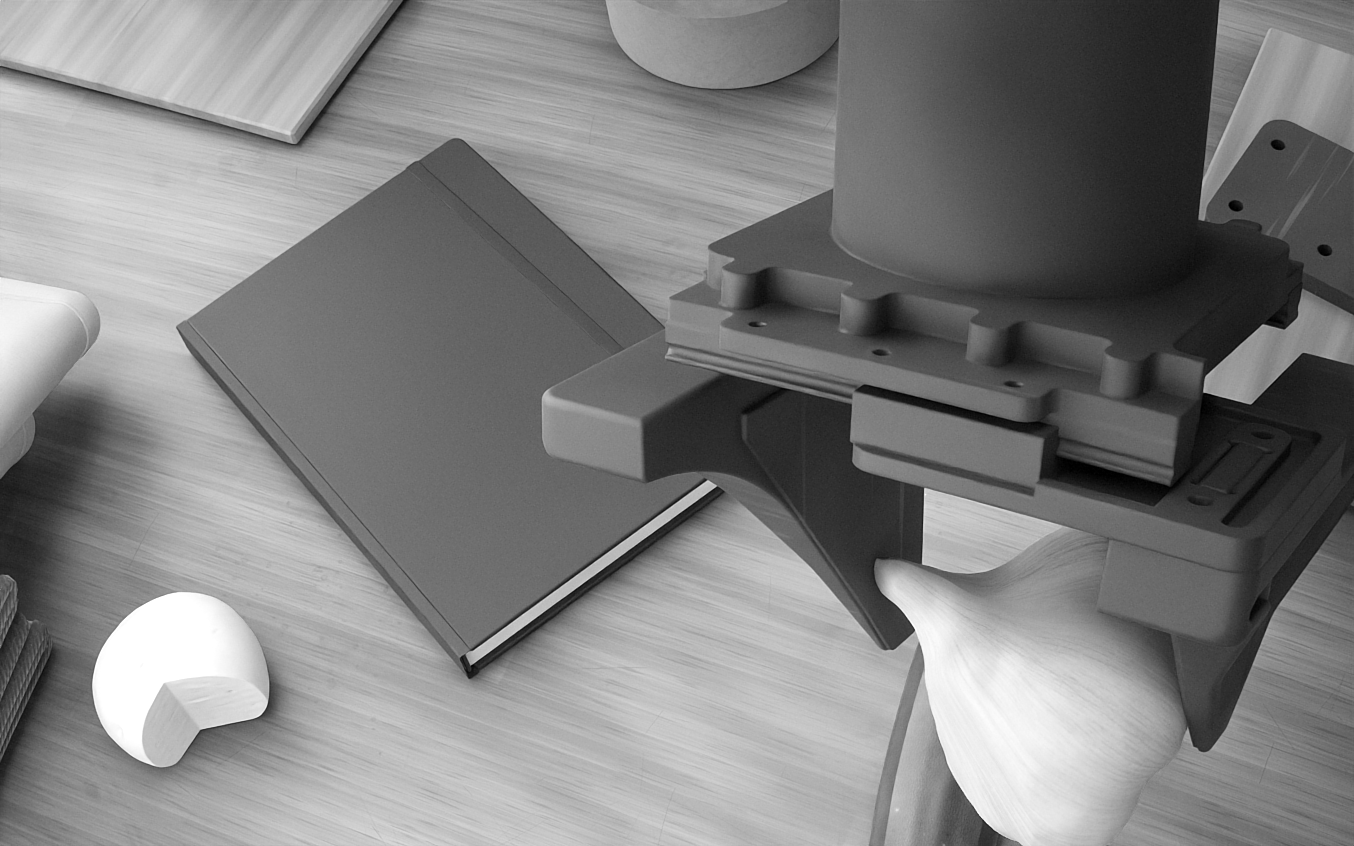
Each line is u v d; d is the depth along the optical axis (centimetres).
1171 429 24.7
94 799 75.3
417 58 86.4
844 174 28.3
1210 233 29.8
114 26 90.1
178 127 87.9
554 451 30.6
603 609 73.6
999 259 26.7
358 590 76.2
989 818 37.6
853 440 27.2
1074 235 26.3
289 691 75.2
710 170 80.4
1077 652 34.3
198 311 81.0
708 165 80.5
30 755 76.7
